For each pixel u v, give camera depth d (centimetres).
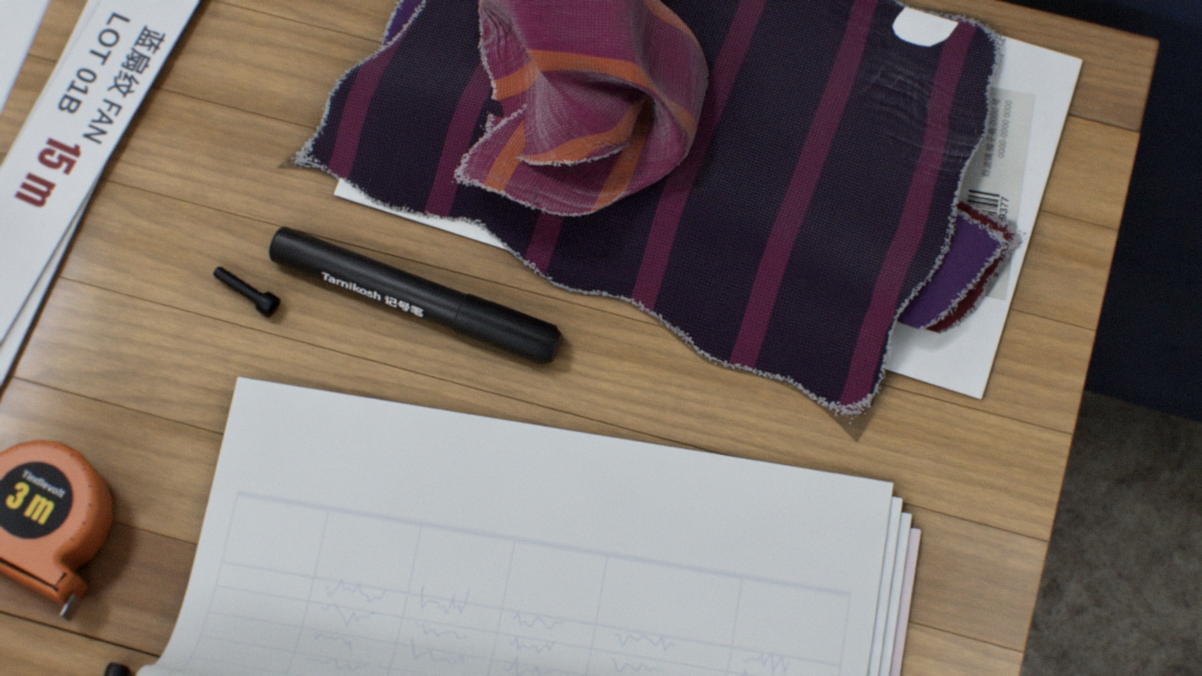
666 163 91.7
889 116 95.6
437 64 95.7
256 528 90.2
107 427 92.1
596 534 90.1
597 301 93.9
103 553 90.4
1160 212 121.6
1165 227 123.2
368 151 95.2
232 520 90.4
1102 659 155.3
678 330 93.3
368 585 89.5
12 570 87.2
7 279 93.6
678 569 89.6
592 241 93.7
